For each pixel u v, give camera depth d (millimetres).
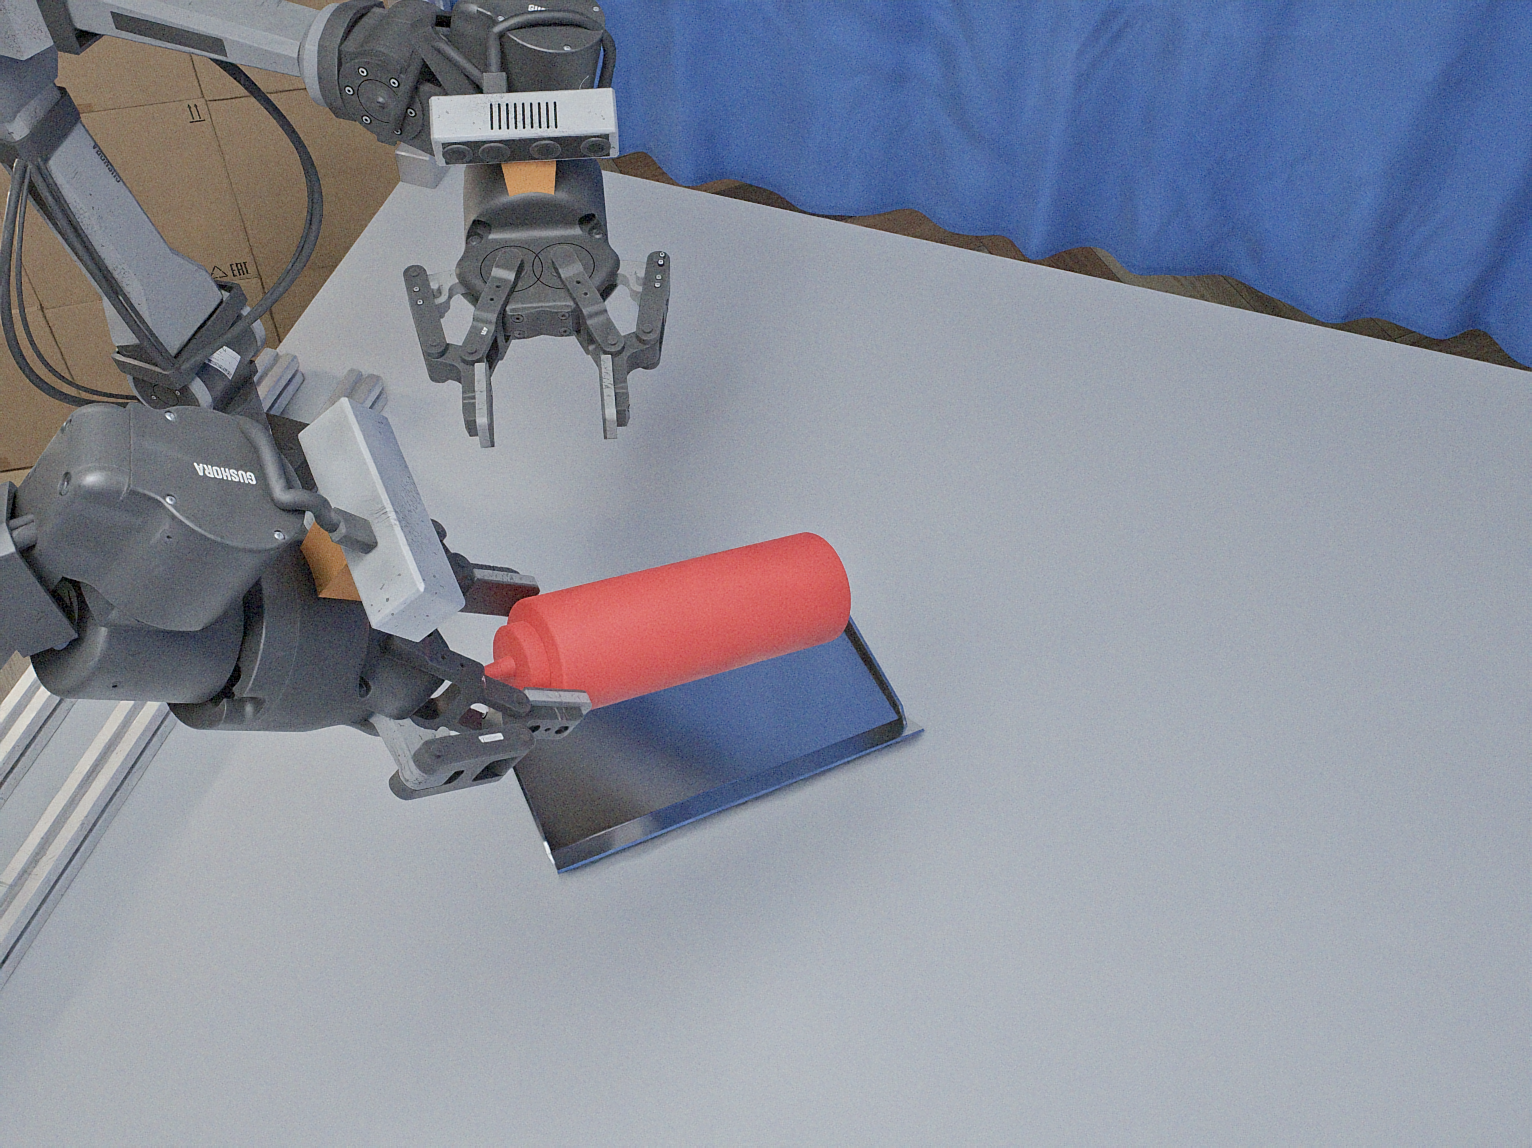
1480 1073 1015
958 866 1101
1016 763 1151
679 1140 986
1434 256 1370
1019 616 1232
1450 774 1148
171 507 503
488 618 1227
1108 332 1423
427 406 1363
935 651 1211
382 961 1056
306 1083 1006
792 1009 1037
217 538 508
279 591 579
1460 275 1367
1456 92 1250
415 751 616
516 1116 994
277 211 1961
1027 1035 1028
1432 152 1295
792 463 1326
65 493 496
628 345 816
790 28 1396
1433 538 1282
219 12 901
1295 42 1278
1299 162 1350
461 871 1096
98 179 1066
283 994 1041
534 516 1289
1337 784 1143
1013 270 1472
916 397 1373
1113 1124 993
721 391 1376
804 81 1420
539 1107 997
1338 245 1374
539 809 1123
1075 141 1388
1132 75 1349
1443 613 1236
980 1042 1025
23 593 511
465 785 647
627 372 821
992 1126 992
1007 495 1306
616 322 1427
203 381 1139
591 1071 1012
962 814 1126
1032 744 1161
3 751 1116
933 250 1489
